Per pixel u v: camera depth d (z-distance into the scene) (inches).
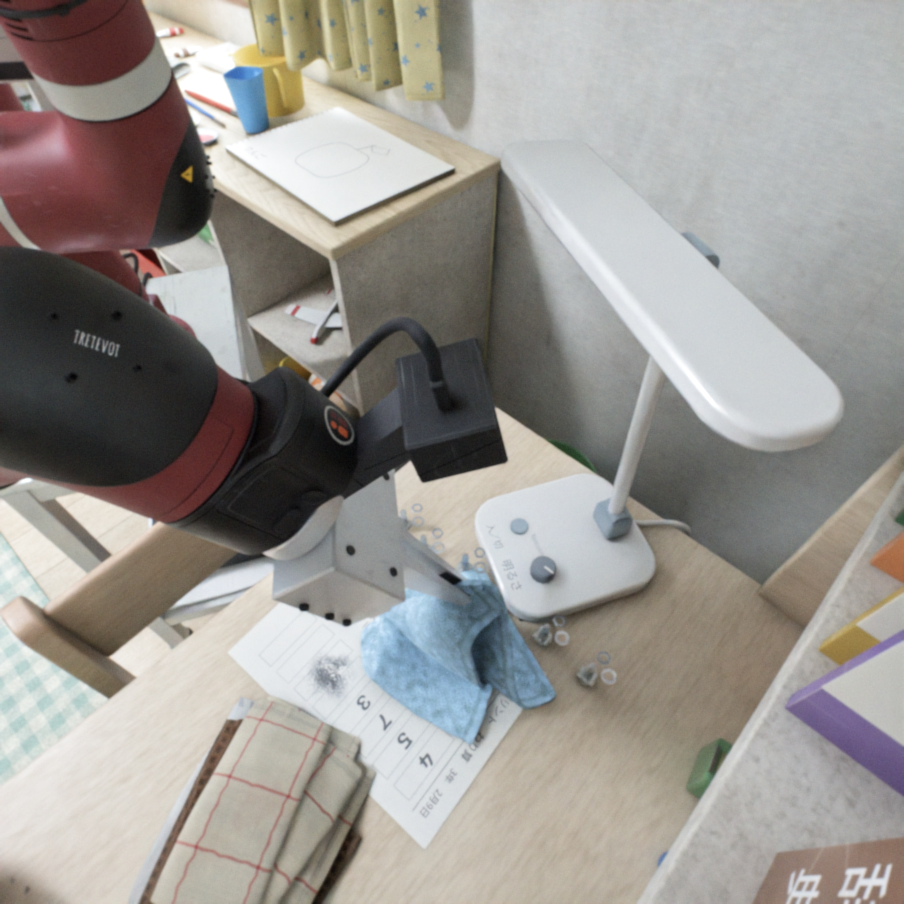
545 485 26.33
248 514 11.38
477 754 20.32
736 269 34.67
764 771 10.34
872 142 26.64
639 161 34.99
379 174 39.55
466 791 19.66
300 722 20.31
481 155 41.98
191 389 10.00
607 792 19.59
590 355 47.58
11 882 18.28
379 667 21.20
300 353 51.29
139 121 19.67
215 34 58.45
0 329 8.20
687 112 31.47
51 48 17.05
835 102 26.74
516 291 49.34
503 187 43.65
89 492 10.19
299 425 10.84
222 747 19.64
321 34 43.35
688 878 9.41
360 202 37.32
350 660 22.39
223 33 57.38
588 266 13.21
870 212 28.27
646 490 52.63
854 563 12.84
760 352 11.19
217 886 16.90
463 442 10.79
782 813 9.94
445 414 10.99
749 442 10.16
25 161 21.24
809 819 9.88
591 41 32.85
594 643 22.71
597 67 33.47
